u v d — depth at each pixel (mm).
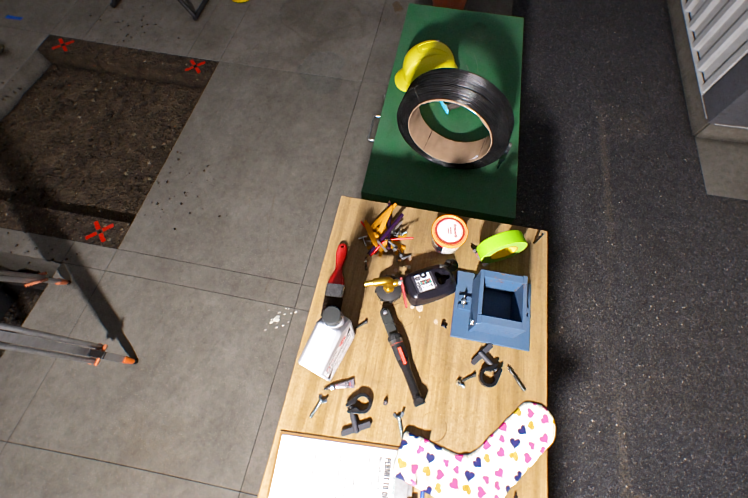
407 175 1542
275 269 2029
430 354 997
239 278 2006
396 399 949
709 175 2305
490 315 1033
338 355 901
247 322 1905
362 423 925
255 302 1950
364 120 2482
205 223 2147
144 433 1689
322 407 941
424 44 1635
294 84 2621
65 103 2703
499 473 874
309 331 1022
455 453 896
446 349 1003
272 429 1696
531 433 910
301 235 2117
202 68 2691
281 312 1928
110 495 1592
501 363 988
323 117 2492
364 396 935
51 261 2069
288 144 2394
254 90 2595
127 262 2042
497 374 959
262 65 2701
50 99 2708
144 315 1917
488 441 902
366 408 940
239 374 1797
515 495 855
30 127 2587
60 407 1735
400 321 1035
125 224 2147
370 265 1106
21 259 2176
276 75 2659
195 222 2150
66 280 1955
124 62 2710
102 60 2720
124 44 2785
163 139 2560
